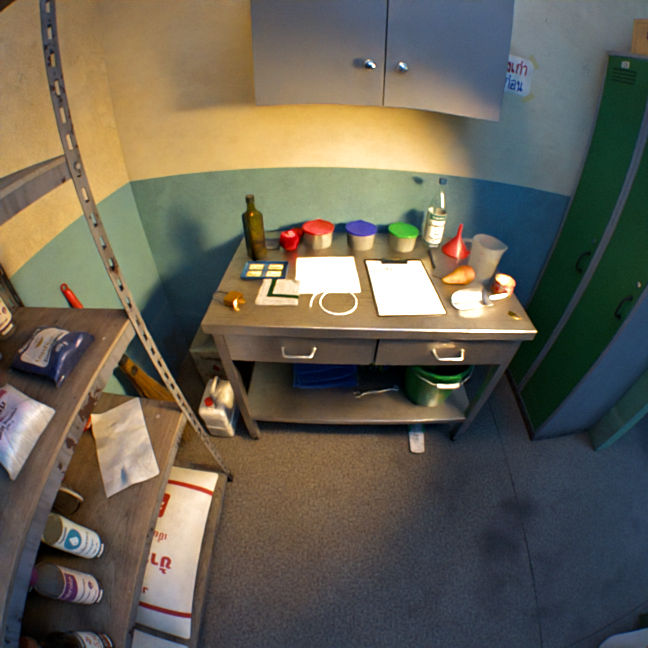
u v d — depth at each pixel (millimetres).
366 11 597
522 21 680
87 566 476
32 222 666
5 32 319
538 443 1377
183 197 1221
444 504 1196
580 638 590
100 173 955
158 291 1505
